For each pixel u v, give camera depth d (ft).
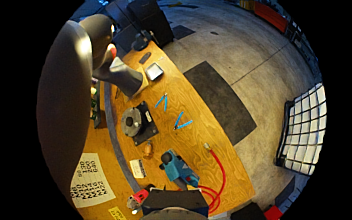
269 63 3.893
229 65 4.688
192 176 1.297
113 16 3.296
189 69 5.270
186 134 1.685
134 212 0.621
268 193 2.004
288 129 2.551
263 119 3.538
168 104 1.918
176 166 1.216
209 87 4.697
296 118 1.849
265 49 4.130
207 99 4.585
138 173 1.568
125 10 3.462
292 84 2.957
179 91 1.921
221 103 4.351
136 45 2.514
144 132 1.877
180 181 1.042
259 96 3.837
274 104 3.434
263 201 1.872
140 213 0.922
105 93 7.427
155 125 1.862
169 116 1.852
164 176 1.585
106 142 1.603
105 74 1.337
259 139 3.395
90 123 1.385
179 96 1.895
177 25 7.179
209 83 4.746
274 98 3.486
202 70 5.034
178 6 10.157
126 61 2.857
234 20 5.652
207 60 5.135
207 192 1.268
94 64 0.651
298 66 2.520
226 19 5.921
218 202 1.115
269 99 3.599
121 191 1.084
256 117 3.693
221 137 1.508
